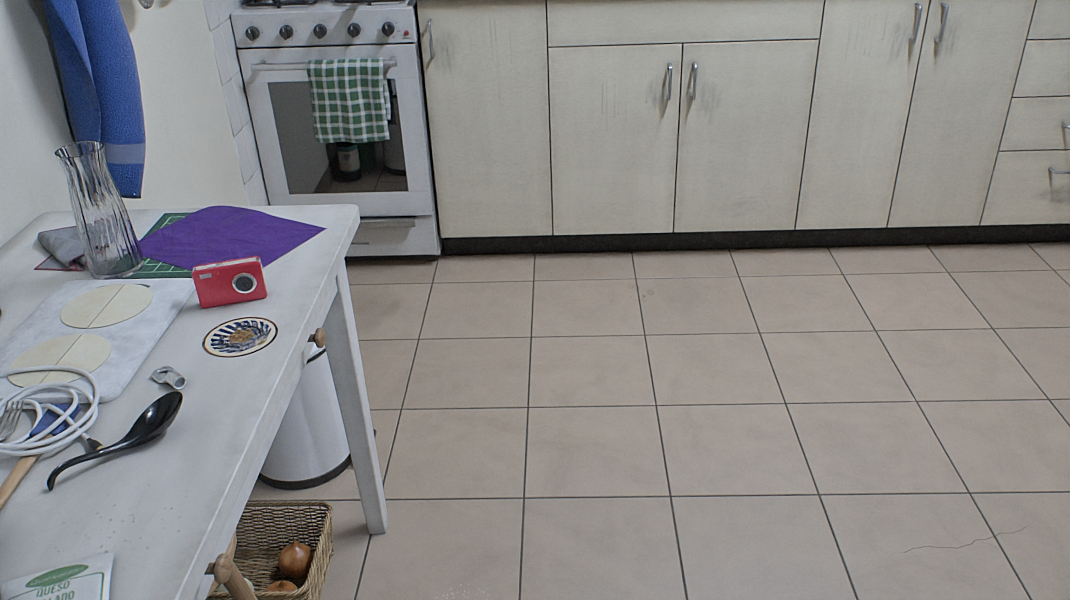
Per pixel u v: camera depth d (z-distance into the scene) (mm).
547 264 2937
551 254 2998
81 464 986
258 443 1037
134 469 975
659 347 2487
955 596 1707
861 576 1758
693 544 1847
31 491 951
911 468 2022
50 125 1645
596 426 2195
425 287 2834
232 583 1462
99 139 1674
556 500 1975
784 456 2073
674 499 1964
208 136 2376
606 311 2665
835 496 1953
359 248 2915
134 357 1150
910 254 2904
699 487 1994
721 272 2847
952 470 2011
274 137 2708
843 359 2404
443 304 2737
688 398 2279
